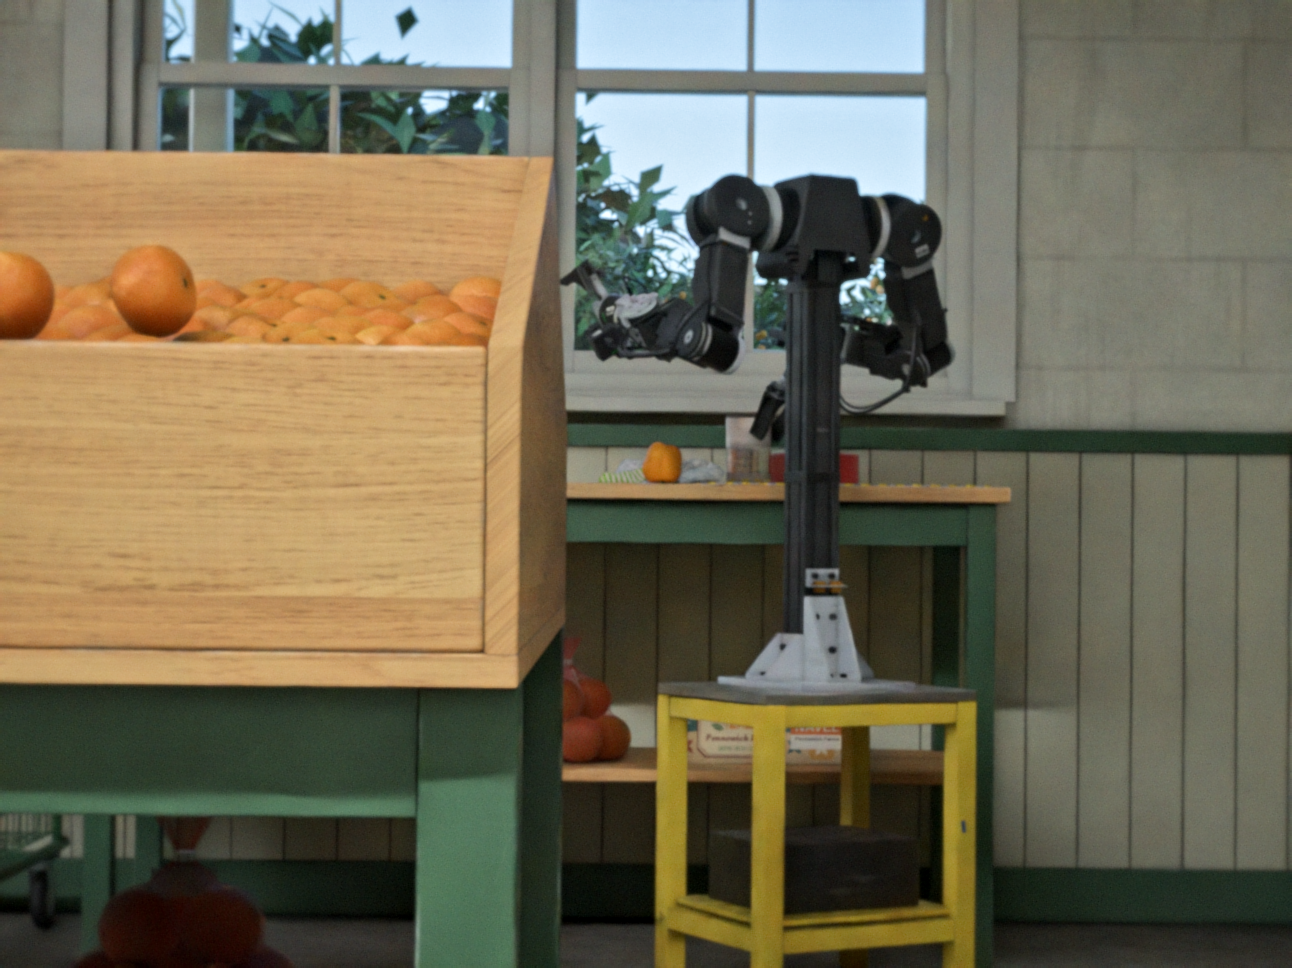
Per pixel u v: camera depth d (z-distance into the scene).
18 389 1.497
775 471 4.357
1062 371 4.713
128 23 4.731
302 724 1.530
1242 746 4.690
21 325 1.649
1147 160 4.724
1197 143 4.726
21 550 1.495
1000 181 4.708
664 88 4.781
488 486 1.499
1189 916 4.676
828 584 3.825
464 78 4.777
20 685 1.529
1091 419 4.712
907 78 4.785
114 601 1.495
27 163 2.091
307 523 1.497
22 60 4.707
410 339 1.682
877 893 3.777
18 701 1.529
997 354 4.701
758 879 3.628
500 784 1.525
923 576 4.691
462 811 1.524
